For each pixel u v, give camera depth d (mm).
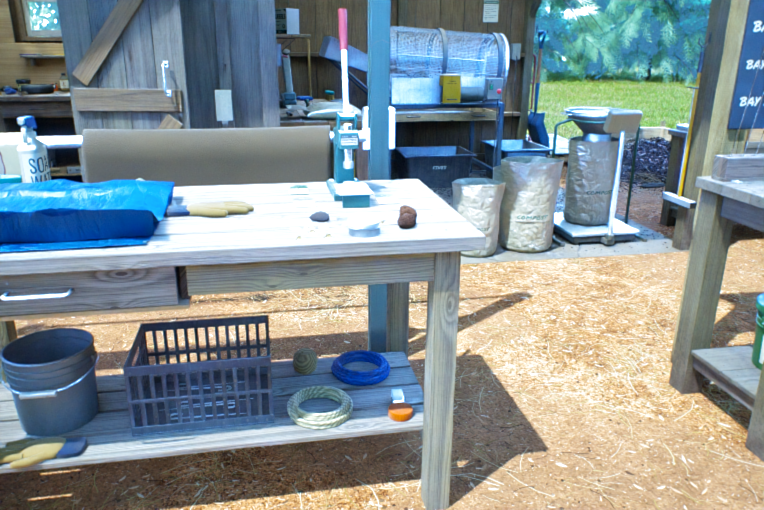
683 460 2134
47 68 5798
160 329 2039
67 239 1515
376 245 1561
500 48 5766
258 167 2347
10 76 5764
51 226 1492
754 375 2281
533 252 4215
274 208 1858
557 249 4301
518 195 4102
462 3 6392
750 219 2161
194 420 1891
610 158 4359
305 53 6184
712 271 2376
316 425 1854
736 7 2299
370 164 2443
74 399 1823
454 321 1711
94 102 3232
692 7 20744
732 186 2181
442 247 1595
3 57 5706
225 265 1551
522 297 3490
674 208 4762
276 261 1572
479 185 3959
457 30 6467
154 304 1545
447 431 1820
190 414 1832
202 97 3414
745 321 3206
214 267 1548
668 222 4857
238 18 3324
